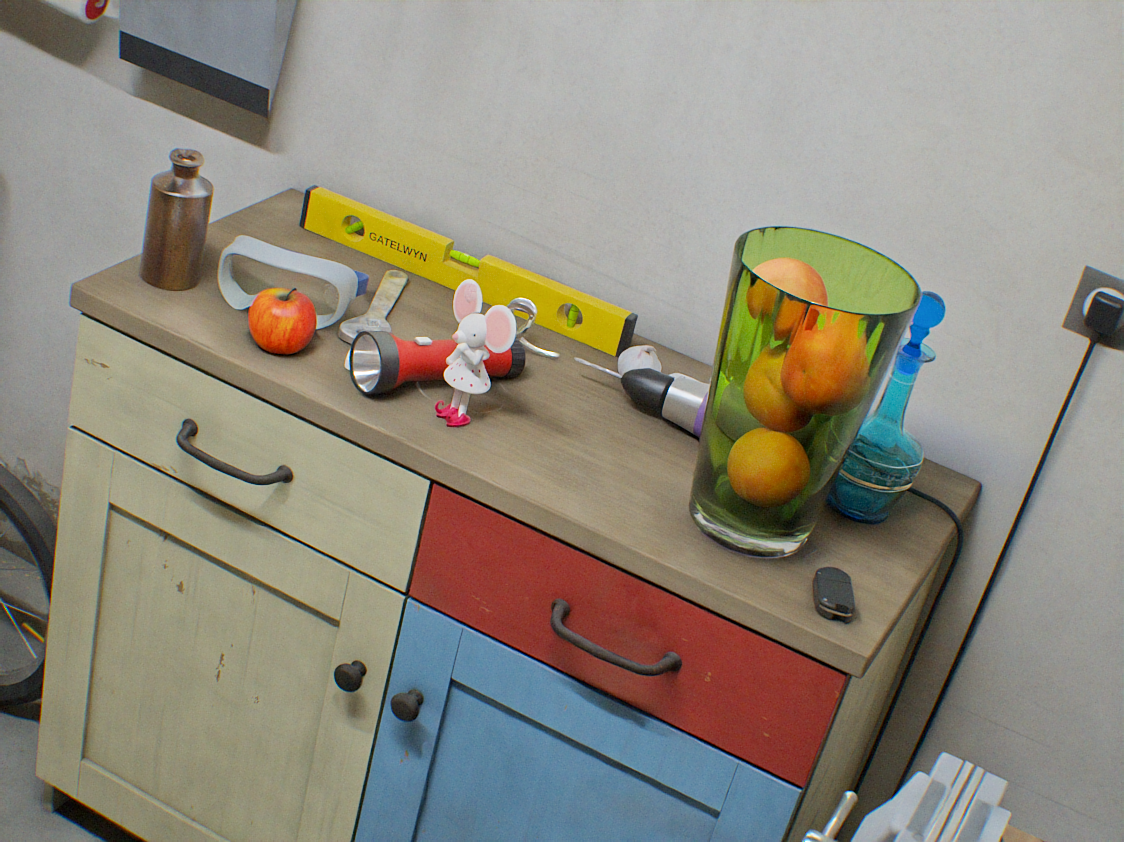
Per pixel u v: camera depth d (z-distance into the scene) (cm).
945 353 203.8
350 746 204.0
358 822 209.2
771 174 205.5
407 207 228.4
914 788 122.9
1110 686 208.9
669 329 218.2
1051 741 214.9
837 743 188.9
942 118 194.4
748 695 177.9
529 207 220.7
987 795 124.0
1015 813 220.5
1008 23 187.6
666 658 179.5
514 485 182.2
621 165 213.3
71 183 251.6
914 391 207.1
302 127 231.2
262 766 212.7
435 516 187.0
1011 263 196.7
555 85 213.4
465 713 195.7
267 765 212.2
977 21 189.0
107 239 252.2
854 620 174.7
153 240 199.1
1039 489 204.4
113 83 242.2
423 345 193.0
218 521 200.7
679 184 210.9
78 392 203.4
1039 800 218.4
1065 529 204.7
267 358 193.1
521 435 191.4
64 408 267.5
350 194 231.5
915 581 183.8
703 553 179.1
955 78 192.2
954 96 193.0
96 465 206.2
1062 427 200.7
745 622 174.6
